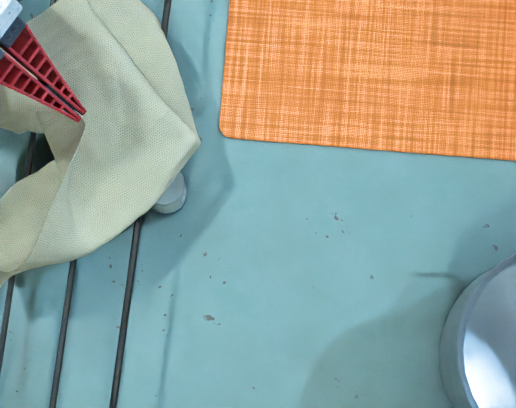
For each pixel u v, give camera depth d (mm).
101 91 1019
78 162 1017
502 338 1075
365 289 1087
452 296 1085
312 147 1107
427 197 1099
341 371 1077
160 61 1031
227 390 1076
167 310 1087
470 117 1108
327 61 1118
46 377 1080
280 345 1081
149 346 1083
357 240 1094
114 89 1016
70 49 1029
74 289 1091
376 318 1083
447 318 1072
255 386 1076
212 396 1075
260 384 1076
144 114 1012
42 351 1083
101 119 1015
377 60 1117
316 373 1077
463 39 1119
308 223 1097
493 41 1118
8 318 1006
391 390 1074
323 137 1107
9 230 1014
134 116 1013
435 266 1090
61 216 981
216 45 1123
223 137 1110
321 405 1073
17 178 1107
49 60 956
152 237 1097
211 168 1106
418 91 1112
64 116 1012
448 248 1092
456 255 1091
